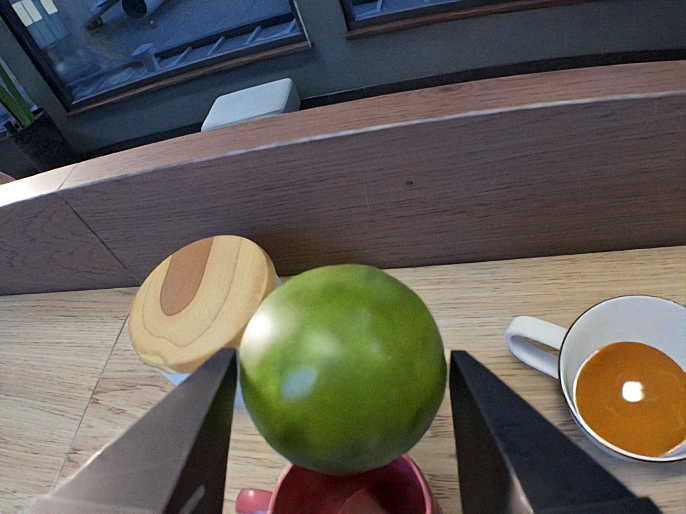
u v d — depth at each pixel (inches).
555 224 13.63
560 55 90.59
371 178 13.32
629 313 10.17
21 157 137.13
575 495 3.21
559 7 82.59
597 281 13.50
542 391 11.85
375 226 14.88
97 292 20.51
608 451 8.47
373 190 13.67
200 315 12.33
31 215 17.00
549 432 4.04
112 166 15.33
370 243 15.56
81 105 119.57
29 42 104.79
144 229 16.67
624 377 10.08
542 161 11.92
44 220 17.14
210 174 14.04
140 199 15.38
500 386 4.89
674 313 9.51
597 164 11.66
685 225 12.70
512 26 87.79
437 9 88.87
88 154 132.17
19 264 20.24
